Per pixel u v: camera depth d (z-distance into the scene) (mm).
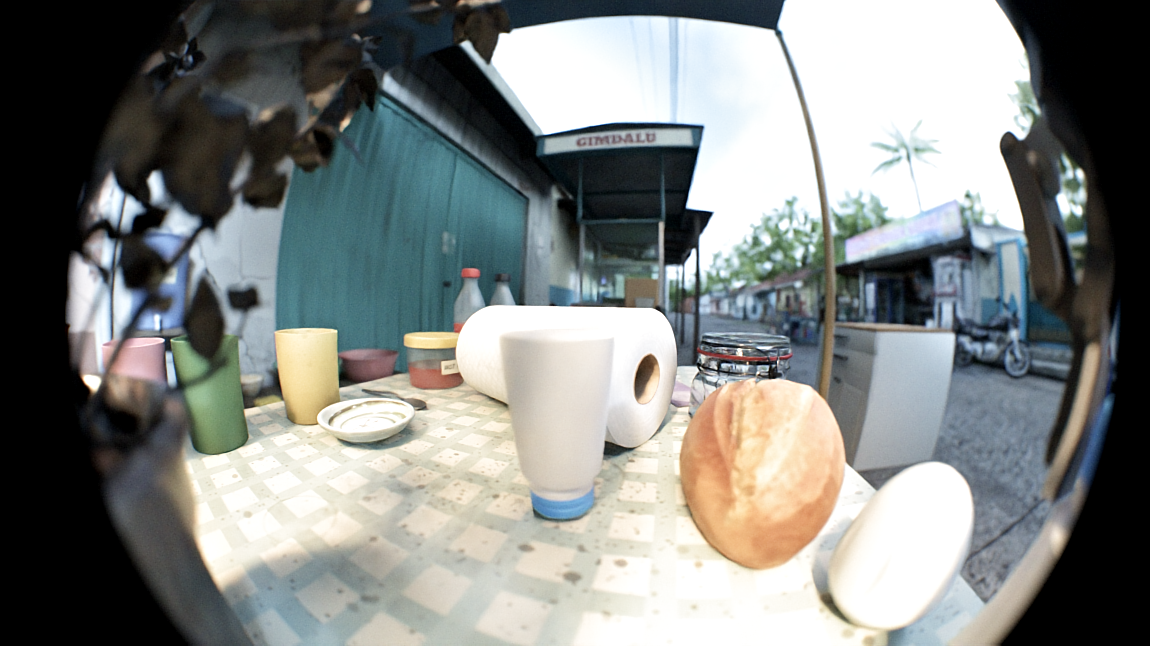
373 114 1428
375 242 1670
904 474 65
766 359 242
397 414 262
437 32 1046
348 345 1496
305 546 81
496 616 80
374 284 1689
